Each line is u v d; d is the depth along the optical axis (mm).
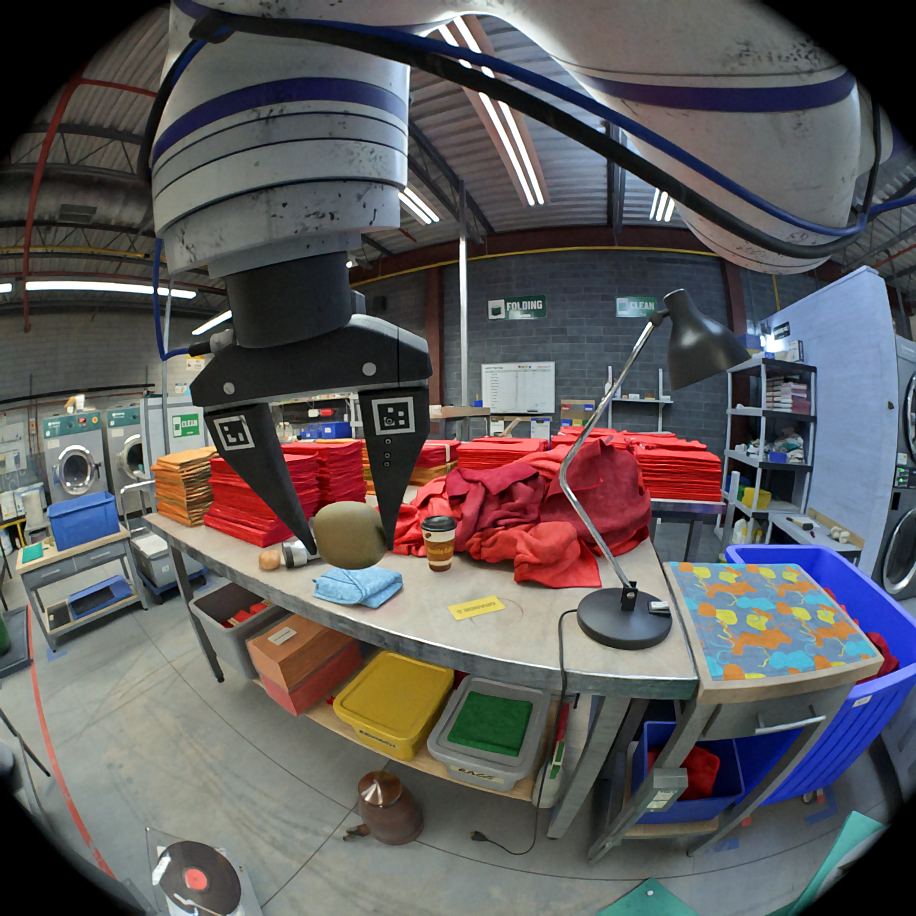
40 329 1790
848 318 1164
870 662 194
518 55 950
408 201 2070
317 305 105
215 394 123
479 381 4133
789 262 77
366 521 200
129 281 2088
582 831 630
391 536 205
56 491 1879
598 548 788
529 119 1594
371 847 591
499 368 3995
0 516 1302
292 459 956
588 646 474
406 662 1077
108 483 2883
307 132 52
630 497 894
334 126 54
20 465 1782
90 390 2902
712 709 351
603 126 1529
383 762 974
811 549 941
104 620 1340
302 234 72
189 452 1155
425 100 1407
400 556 843
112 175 742
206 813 515
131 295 3219
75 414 2092
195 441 2579
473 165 2244
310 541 201
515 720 794
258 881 330
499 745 703
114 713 724
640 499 902
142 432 2036
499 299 3844
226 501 989
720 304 2863
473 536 782
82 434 2216
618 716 480
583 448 826
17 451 1716
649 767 624
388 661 1077
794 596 462
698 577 634
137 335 3604
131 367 3623
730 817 347
